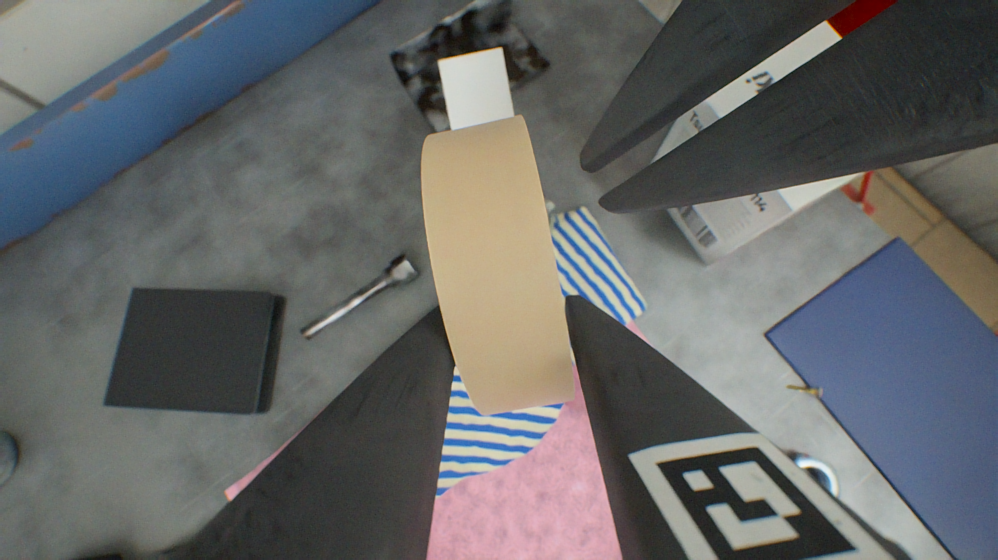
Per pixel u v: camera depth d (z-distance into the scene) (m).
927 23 0.078
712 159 0.104
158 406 0.284
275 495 0.067
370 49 0.350
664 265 0.298
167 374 0.287
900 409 0.267
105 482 0.288
